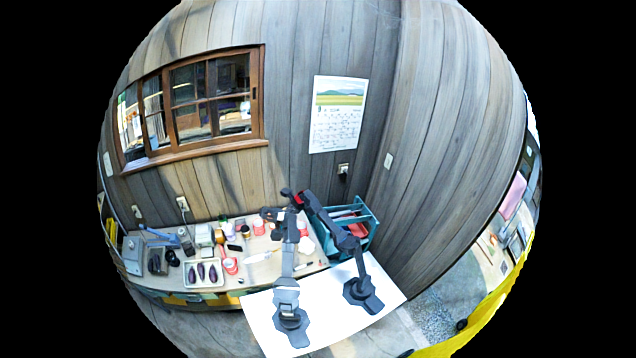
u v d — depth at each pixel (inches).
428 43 32.13
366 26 36.02
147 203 39.15
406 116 47.79
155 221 43.46
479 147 28.65
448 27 23.50
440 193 41.16
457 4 12.69
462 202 34.79
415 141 46.52
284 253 26.50
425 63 35.90
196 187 44.76
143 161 34.44
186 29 21.16
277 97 40.70
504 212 83.27
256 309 33.62
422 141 44.21
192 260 39.07
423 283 47.05
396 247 59.73
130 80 18.59
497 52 12.92
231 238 47.54
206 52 27.95
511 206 75.90
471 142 30.52
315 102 44.63
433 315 54.00
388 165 58.33
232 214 54.84
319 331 30.93
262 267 43.46
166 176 38.83
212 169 44.21
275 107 41.94
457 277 68.60
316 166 56.55
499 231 88.50
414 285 50.95
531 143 94.94
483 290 55.41
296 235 28.45
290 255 26.44
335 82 43.21
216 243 46.70
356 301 37.28
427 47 33.05
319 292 39.30
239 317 52.99
